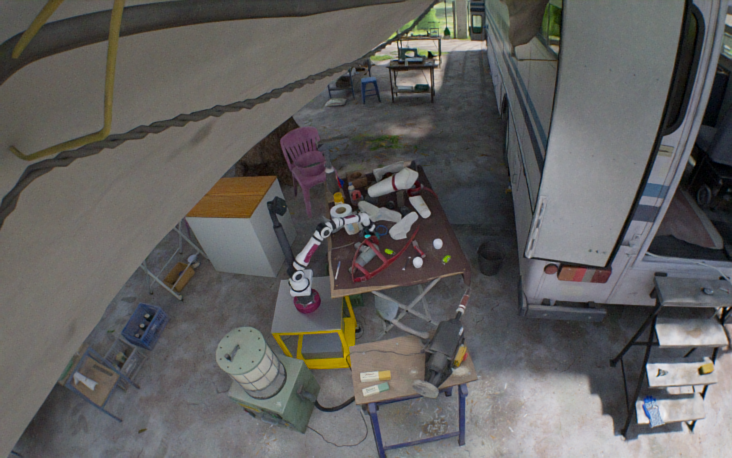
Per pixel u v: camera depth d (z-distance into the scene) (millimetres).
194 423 2237
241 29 169
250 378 1714
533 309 2120
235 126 315
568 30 1035
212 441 2125
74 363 1859
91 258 204
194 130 231
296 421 1990
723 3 691
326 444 2084
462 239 3392
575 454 1738
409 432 2089
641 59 973
